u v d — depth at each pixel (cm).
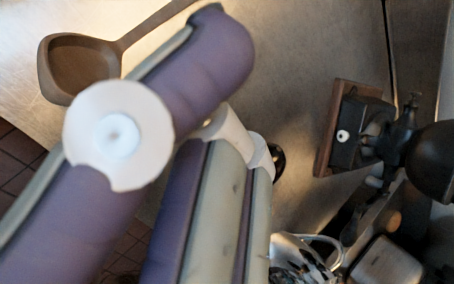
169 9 22.5
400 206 89.6
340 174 54.1
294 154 42.3
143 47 23.9
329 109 43.4
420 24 41.7
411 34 44.2
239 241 5.2
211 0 25.9
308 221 53.4
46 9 18.5
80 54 18.8
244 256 5.0
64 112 21.8
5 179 86.3
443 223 81.8
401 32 45.5
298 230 52.4
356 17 39.9
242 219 5.6
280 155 26.0
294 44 34.3
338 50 40.0
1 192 87.1
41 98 20.4
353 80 45.2
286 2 31.2
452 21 40.1
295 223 50.6
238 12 28.1
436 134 30.1
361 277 75.1
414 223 93.2
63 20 19.3
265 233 5.6
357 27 40.9
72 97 15.2
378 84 51.2
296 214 49.5
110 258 123.6
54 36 15.7
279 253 41.4
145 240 132.3
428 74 47.0
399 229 103.2
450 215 75.9
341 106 41.9
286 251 41.1
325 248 155.2
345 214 167.1
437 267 109.0
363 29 42.1
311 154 45.1
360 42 42.8
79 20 20.0
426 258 111.3
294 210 48.5
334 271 38.6
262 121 35.9
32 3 17.9
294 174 44.3
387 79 53.0
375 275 73.0
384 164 40.8
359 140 38.9
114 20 21.5
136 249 130.9
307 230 54.8
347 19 38.8
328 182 52.2
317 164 46.7
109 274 126.5
